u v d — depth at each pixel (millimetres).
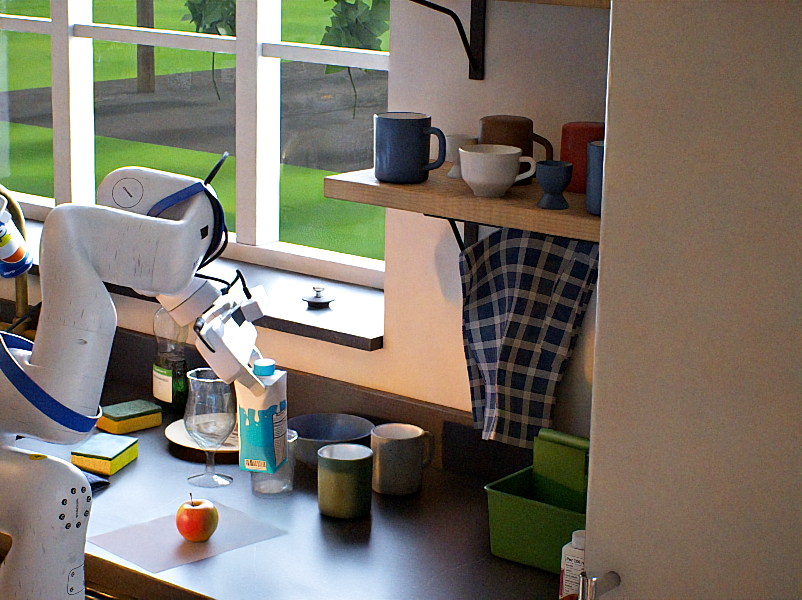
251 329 2599
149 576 2415
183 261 2031
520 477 2556
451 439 2848
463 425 2828
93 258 2032
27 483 1954
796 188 1731
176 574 2421
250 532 2580
